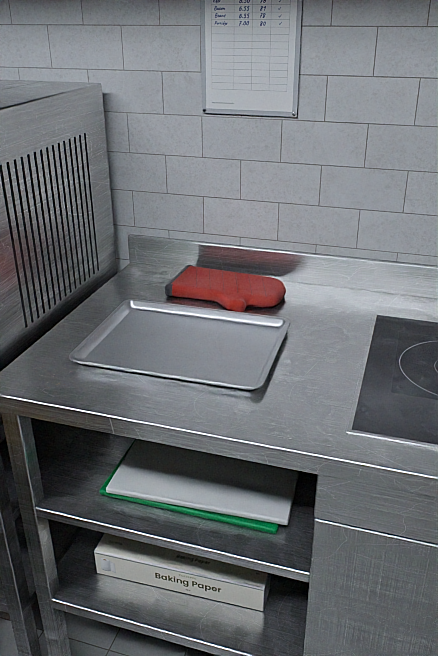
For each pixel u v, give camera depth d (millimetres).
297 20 1392
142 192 1697
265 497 1355
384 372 1244
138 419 1120
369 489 1054
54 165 1401
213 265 1705
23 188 1303
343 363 1286
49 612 1525
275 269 1655
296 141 1515
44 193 1379
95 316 1484
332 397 1177
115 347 1347
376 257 1580
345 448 1044
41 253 1398
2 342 1305
